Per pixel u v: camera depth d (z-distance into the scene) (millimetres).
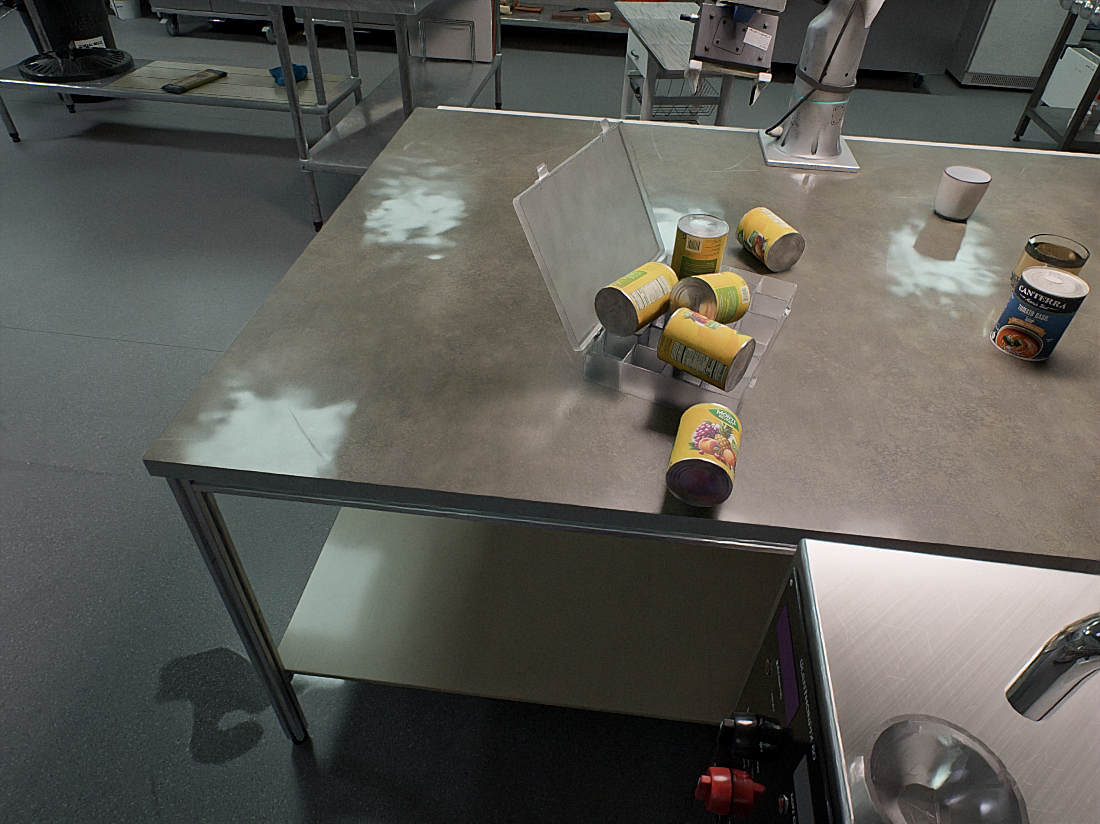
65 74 3340
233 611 1089
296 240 2898
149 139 3641
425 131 1716
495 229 1347
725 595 1408
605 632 1337
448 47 3804
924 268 1293
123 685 1461
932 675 527
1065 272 1069
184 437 895
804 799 520
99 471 1905
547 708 1457
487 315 1126
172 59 4674
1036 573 601
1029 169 1671
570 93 4440
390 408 950
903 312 1177
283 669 1246
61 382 2175
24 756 1349
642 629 1344
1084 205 1528
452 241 1305
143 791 1311
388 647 1297
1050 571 603
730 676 1279
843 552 611
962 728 460
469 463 878
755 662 719
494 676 1262
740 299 1004
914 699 512
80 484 1868
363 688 1475
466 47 3792
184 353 2306
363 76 4548
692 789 1348
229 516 1805
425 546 1473
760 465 894
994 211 1488
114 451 1963
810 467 894
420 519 1526
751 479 875
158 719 1411
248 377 989
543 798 1326
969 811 444
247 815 1287
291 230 2961
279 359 1022
